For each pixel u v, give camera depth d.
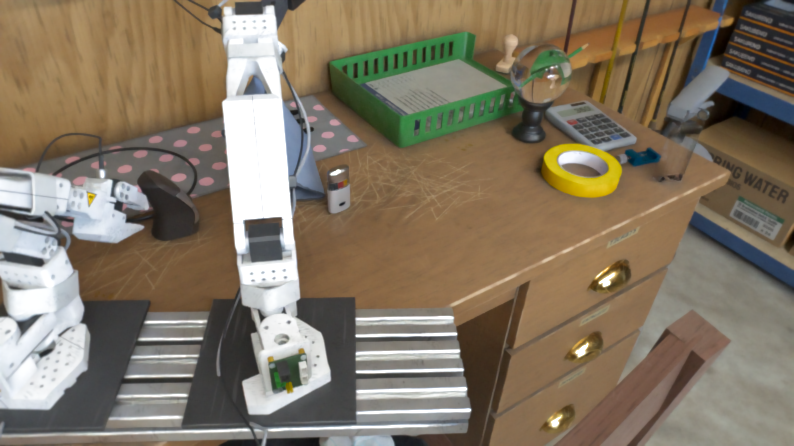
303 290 0.733
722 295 1.815
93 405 0.543
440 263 0.781
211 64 1.021
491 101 1.124
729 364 1.604
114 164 0.941
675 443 1.410
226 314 0.636
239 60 0.583
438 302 0.724
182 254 0.779
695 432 1.435
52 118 0.926
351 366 0.587
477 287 0.747
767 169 1.821
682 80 1.926
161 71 0.980
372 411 0.554
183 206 0.778
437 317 0.651
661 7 1.647
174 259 0.771
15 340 0.516
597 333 1.101
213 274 0.751
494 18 1.325
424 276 0.760
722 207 1.964
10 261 0.530
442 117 1.018
